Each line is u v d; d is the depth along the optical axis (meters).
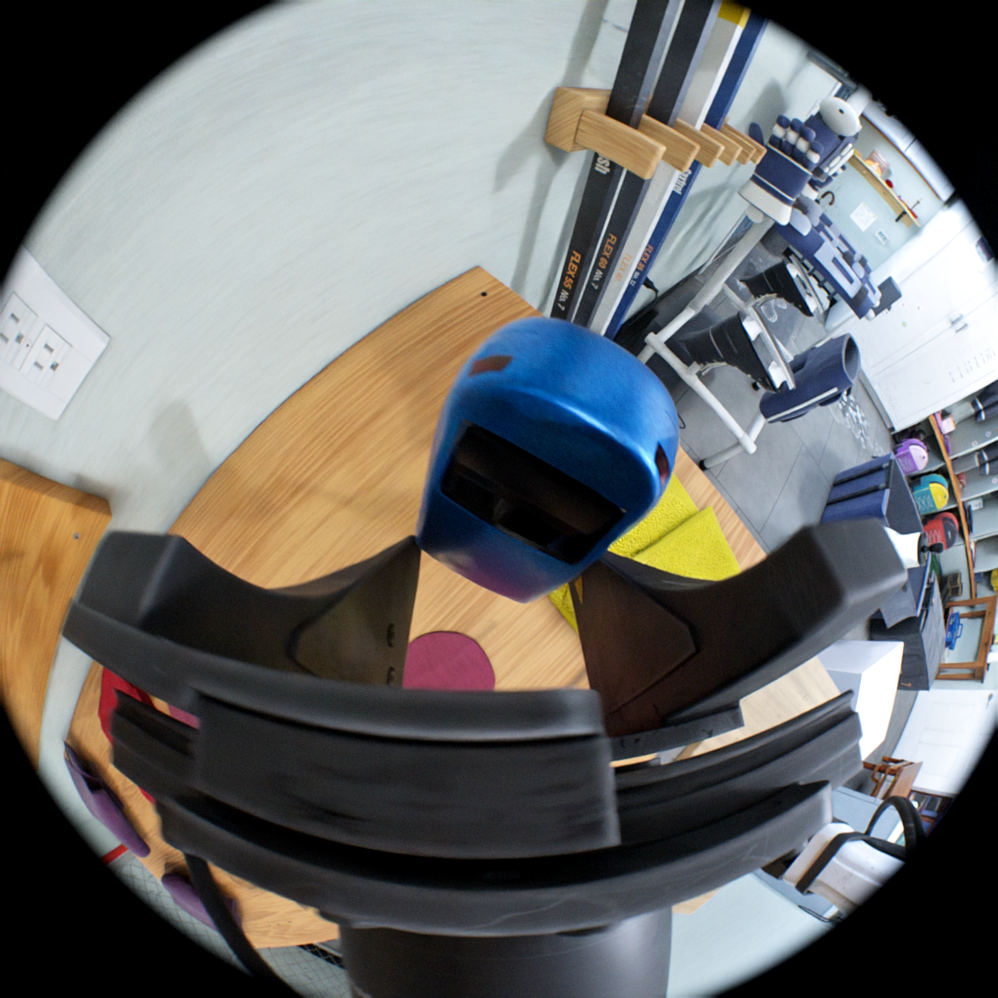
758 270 1.618
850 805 0.416
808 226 0.435
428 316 0.340
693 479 0.336
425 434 0.314
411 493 0.302
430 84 0.123
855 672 0.733
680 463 0.337
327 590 0.068
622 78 0.144
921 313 0.822
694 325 1.124
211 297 0.160
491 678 0.275
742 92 0.224
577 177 0.322
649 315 1.369
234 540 0.273
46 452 0.090
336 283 0.247
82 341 0.084
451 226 0.284
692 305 1.057
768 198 0.391
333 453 0.301
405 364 0.326
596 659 0.102
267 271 0.184
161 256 0.104
